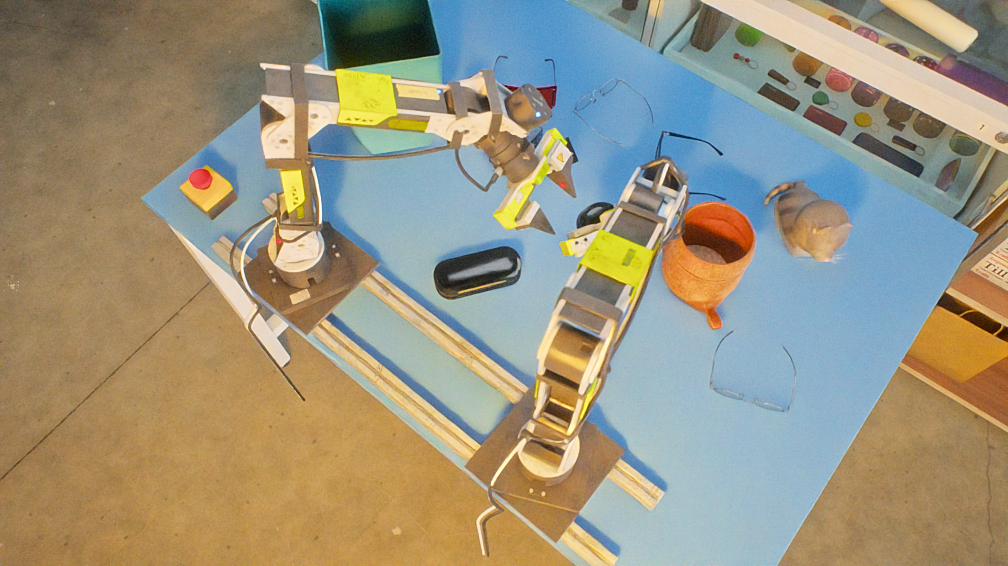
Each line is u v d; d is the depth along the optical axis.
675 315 1.322
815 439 1.219
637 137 1.505
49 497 2.060
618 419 1.235
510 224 1.086
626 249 0.858
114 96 2.726
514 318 1.320
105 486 2.074
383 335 1.305
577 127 1.517
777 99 2.003
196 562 1.981
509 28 1.646
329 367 2.236
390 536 2.012
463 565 1.977
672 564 1.130
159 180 2.553
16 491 2.068
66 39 2.859
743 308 1.328
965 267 1.695
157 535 2.013
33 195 2.526
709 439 1.219
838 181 1.455
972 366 1.991
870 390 1.257
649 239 0.886
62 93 2.734
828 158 1.481
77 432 2.145
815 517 2.032
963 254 1.379
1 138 2.638
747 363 1.280
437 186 1.451
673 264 1.277
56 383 2.214
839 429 1.226
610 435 1.222
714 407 1.244
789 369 1.275
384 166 1.473
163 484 2.076
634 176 0.960
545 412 1.018
